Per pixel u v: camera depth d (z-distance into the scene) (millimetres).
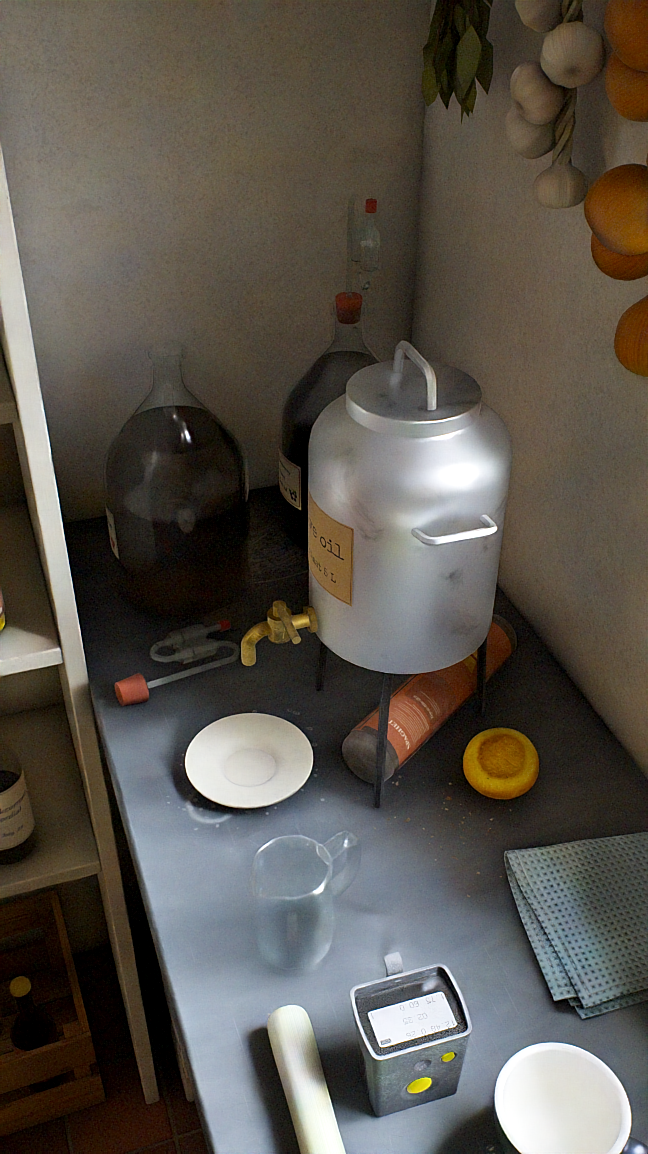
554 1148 779
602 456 1047
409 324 1428
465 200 1215
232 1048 849
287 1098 797
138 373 1343
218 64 1165
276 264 1319
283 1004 879
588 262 1004
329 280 1354
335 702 1159
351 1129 799
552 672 1198
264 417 1438
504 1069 769
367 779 1057
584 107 960
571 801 1051
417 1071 781
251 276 1318
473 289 1240
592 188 788
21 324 931
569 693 1171
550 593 1205
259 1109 810
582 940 914
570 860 979
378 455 850
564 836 1017
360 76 1221
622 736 1114
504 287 1168
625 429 1000
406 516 856
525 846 1007
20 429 1037
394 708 1067
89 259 1241
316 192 1283
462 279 1261
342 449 865
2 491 1363
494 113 1114
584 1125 788
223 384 1390
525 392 1169
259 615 1274
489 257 1187
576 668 1181
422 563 884
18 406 975
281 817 1034
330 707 1153
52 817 1418
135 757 1094
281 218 1288
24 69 1107
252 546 1384
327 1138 762
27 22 1083
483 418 884
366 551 887
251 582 1325
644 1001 882
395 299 1400
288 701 1160
